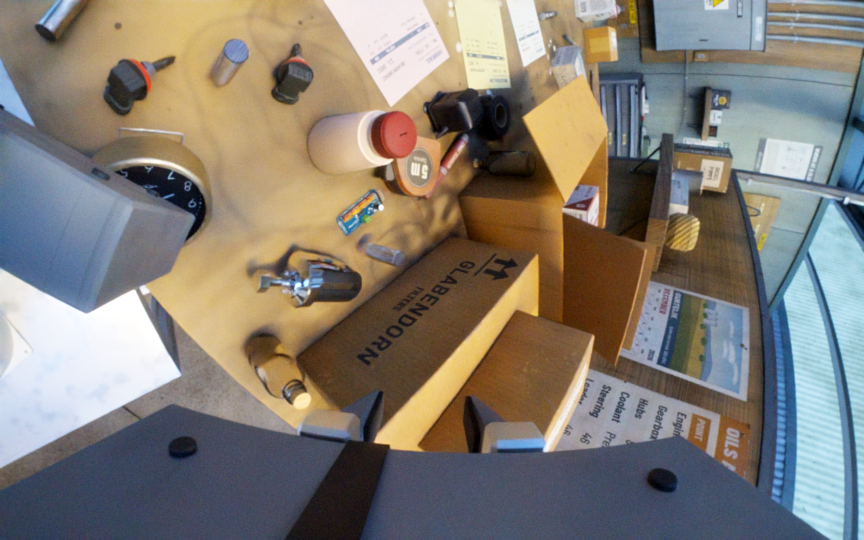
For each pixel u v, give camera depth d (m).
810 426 1.202
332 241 0.317
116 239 0.055
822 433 1.105
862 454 0.781
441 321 0.309
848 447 0.865
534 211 0.375
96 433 0.675
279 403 0.309
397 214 0.376
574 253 0.354
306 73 0.218
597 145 0.419
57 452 0.565
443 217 0.443
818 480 0.918
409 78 0.333
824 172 1.048
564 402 0.246
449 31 0.359
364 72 0.289
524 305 0.368
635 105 1.603
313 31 0.236
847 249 1.959
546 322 0.319
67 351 0.246
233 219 0.237
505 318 0.332
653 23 1.418
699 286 0.511
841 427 1.014
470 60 0.403
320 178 0.289
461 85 0.404
